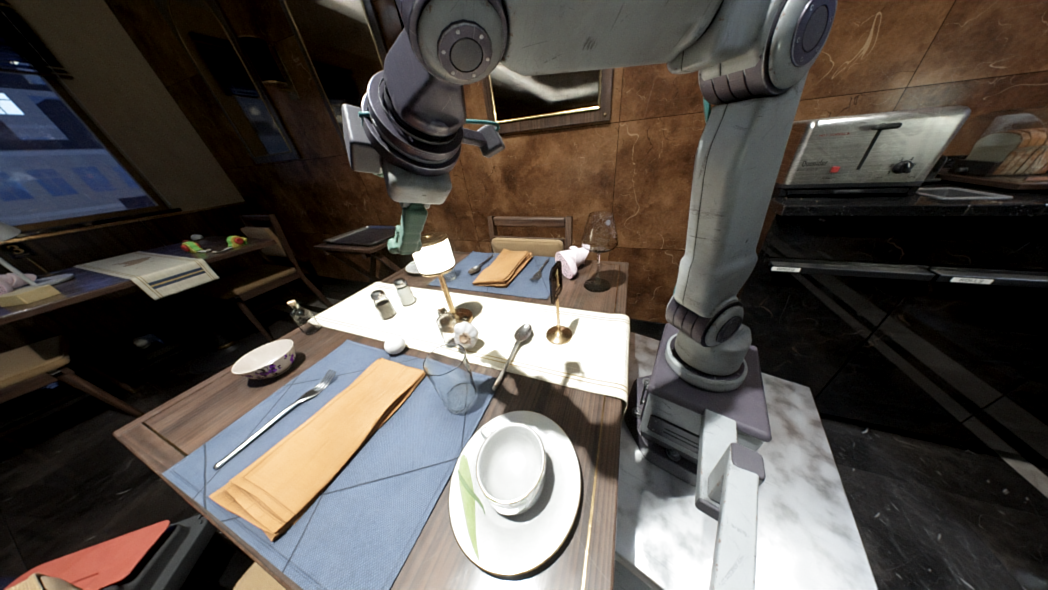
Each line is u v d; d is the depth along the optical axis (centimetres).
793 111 20.5
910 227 63.1
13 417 141.3
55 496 102.5
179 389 149.4
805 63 17.3
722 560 18.2
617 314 60.2
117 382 144.4
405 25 10.7
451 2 9.8
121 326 182.9
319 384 48.9
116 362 177.8
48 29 151.3
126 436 42.8
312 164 180.5
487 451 31.4
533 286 76.3
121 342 183.5
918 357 77.9
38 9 148.3
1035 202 53.1
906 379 82.4
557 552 26.2
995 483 81.4
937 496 79.9
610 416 38.6
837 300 77.1
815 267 72.2
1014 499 77.8
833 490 43.1
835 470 45.5
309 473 34.0
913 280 68.4
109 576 44.6
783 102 19.6
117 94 173.3
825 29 16.6
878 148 61.8
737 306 31.3
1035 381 71.0
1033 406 74.4
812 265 73.3
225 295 157.3
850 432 98.2
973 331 69.8
